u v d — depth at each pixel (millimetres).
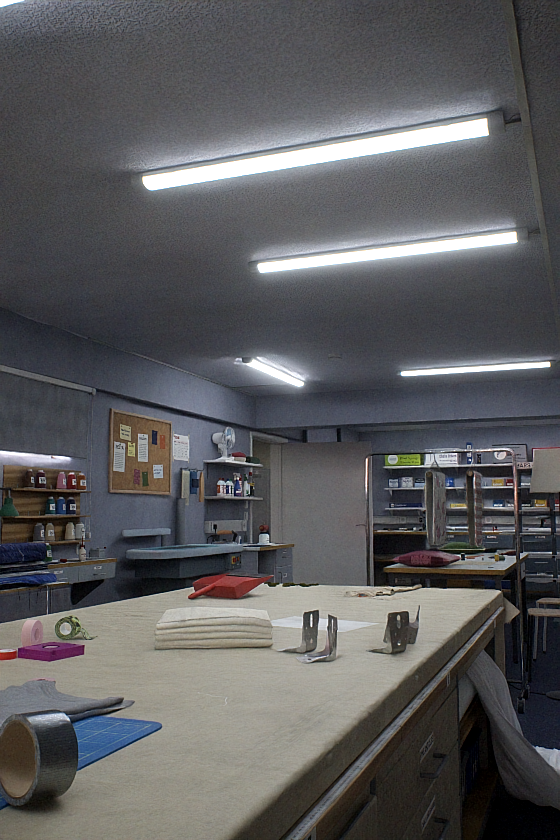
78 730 1183
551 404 7128
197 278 4074
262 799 907
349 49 2066
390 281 4138
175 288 4253
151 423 6298
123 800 903
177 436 6719
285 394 8046
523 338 5504
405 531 10856
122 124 2460
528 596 10725
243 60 2115
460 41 2033
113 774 993
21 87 2245
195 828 822
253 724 1227
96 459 5591
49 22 1948
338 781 1135
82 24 1957
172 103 2335
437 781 1998
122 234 3428
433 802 1935
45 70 2159
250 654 1837
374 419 7690
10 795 885
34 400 4901
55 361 5074
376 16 1929
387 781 1530
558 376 7048
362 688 1478
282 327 5154
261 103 2337
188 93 2280
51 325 5053
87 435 5413
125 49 2063
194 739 1147
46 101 2321
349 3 1880
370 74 2184
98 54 2085
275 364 6434
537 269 3942
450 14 1922
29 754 941
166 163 2735
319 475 8965
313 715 1281
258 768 1015
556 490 5020
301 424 7950
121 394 5790
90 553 5196
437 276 4053
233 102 2330
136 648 1925
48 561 4728
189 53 2082
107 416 5745
